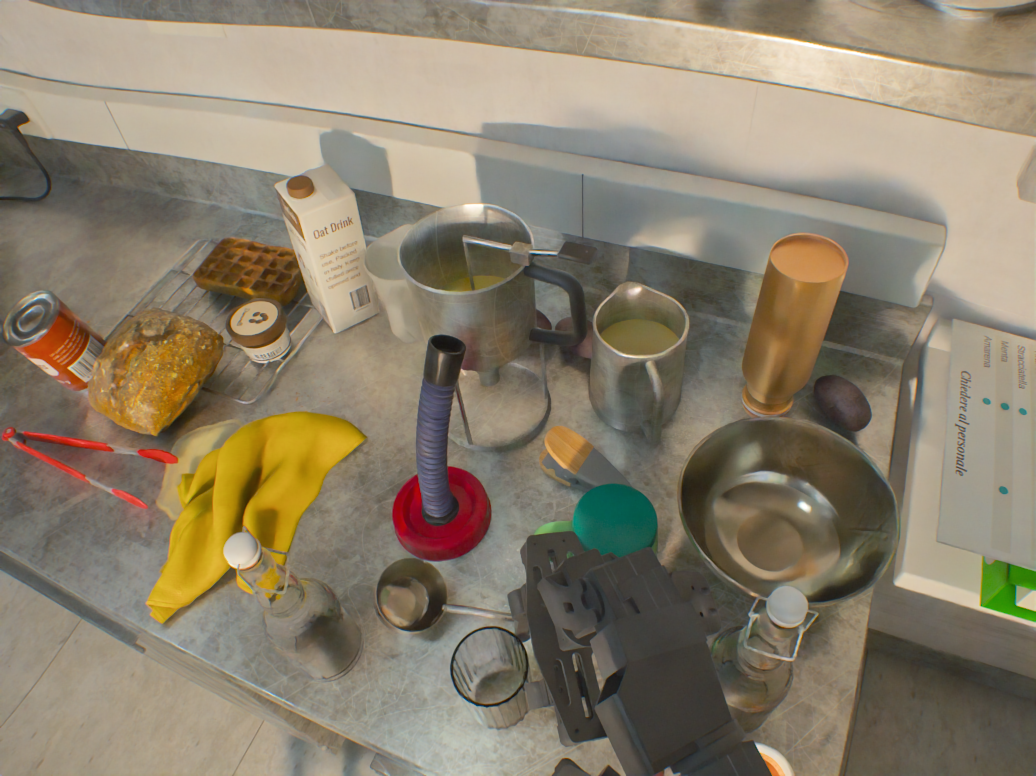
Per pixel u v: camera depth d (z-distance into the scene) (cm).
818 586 68.1
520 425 83.7
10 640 166.0
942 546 67.9
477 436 83.1
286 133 94.2
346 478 81.3
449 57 80.6
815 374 85.8
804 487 74.1
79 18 97.3
